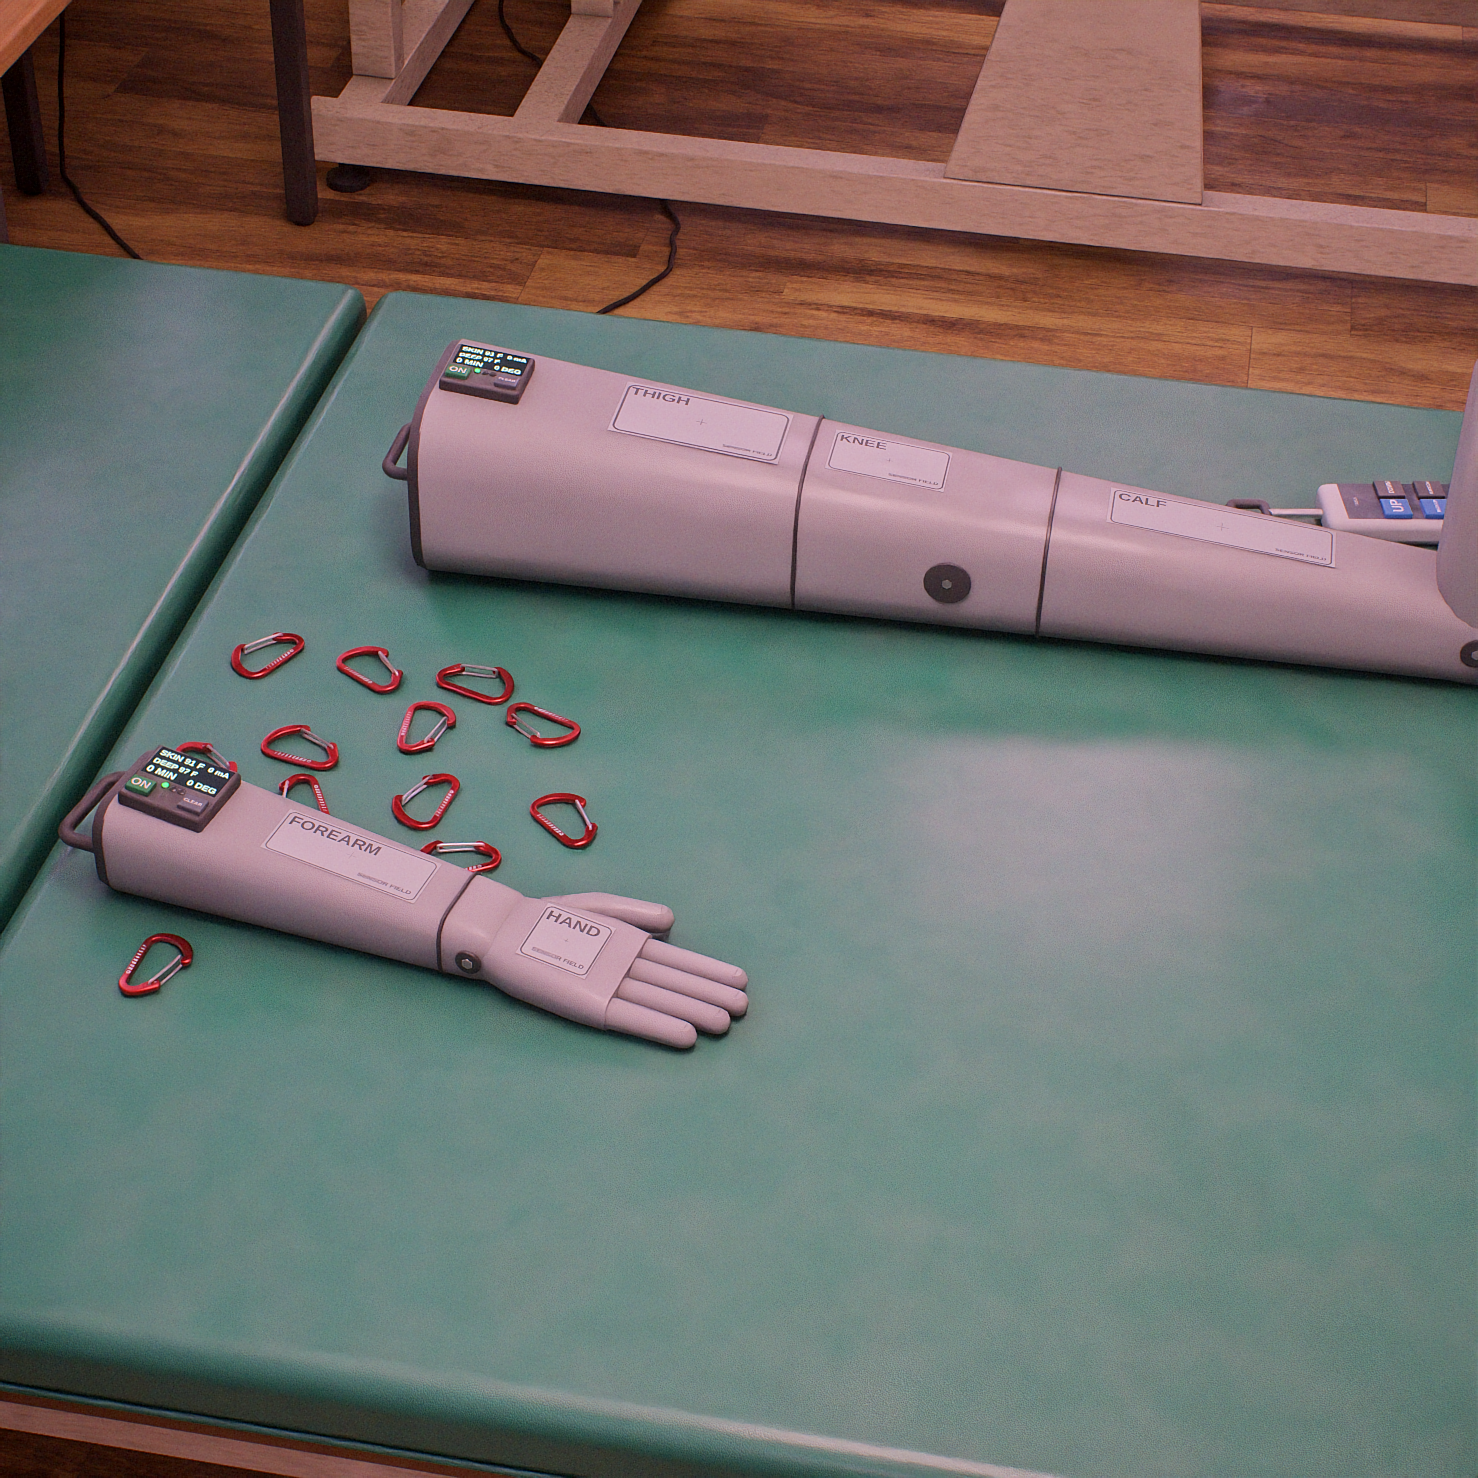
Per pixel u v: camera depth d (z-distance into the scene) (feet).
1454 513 6.619
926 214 11.928
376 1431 5.185
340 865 5.979
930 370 8.048
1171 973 6.049
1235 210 11.667
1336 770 6.624
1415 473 7.672
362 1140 5.599
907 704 6.786
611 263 11.925
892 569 6.876
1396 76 13.595
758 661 6.910
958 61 13.618
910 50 13.705
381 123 12.148
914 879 6.273
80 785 6.565
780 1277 5.344
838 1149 5.612
